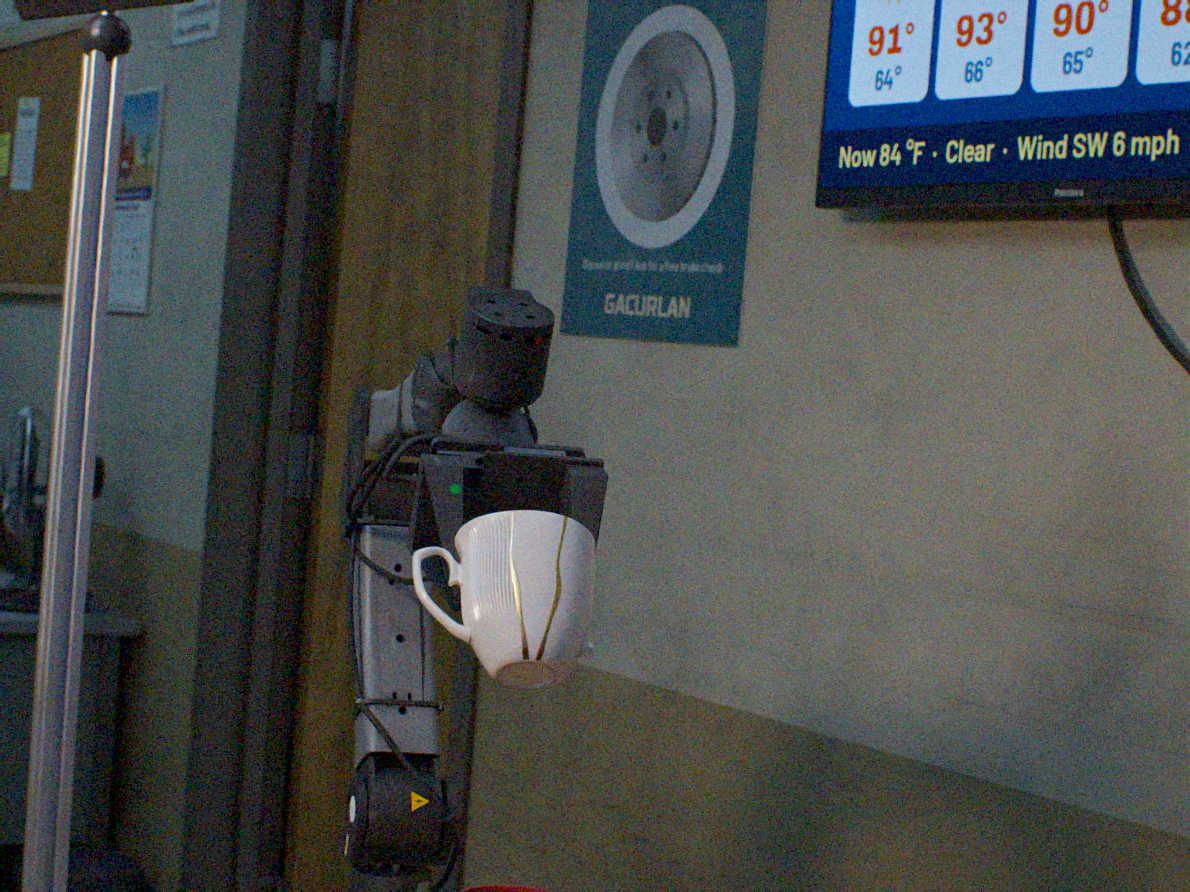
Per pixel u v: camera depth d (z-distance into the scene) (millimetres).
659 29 2976
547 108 3213
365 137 4138
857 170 2505
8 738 4277
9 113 5246
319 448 4163
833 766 2600
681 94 2925
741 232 2799
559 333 3154
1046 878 2300
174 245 4368
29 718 4297
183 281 4319
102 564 4609
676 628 2879
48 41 5037
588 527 1443
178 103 4393
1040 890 2306
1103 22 2194
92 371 1232
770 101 2768
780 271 2734
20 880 4127
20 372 5116
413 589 1811
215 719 4118
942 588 2459
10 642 4267
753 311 2776
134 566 4458
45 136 5014
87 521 1237
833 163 2542
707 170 2867
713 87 2865
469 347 1519
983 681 2396
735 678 2768
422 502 1450
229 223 4117
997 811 2367
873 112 2487
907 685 2499
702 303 2862
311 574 4167
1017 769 2345
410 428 1679
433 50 4199
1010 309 2391
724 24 2852
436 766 1751
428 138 4207
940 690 2453
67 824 1242
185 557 4241
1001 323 2402
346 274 4138
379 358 4186
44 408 4962
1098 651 2257
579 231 3117
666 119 2951
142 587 4417
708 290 2852
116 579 4538
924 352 2504
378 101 4146
